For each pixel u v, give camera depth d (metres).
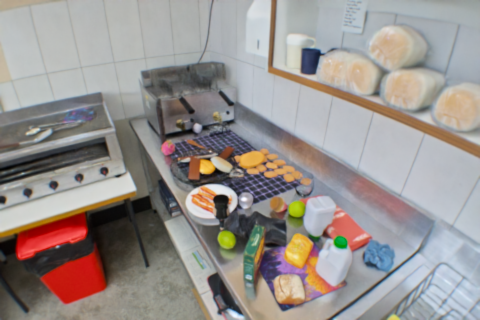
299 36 1.004
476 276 0.761
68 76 1.654
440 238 0.855
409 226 0.961
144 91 1.775
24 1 1.330
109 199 1.433
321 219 0.935
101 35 1.637
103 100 1.742
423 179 0.902
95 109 1.711
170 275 1.905
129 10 1.647
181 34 1.890
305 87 1.293
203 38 1.984
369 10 0.877
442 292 0.805
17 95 1.546
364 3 0.883
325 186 1.294
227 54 1.850
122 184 1.518
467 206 0.785
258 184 1.306
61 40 1.534
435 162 0.848
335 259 0.788
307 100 1.306
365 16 0.915
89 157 1.516
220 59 1.958
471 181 0.757
